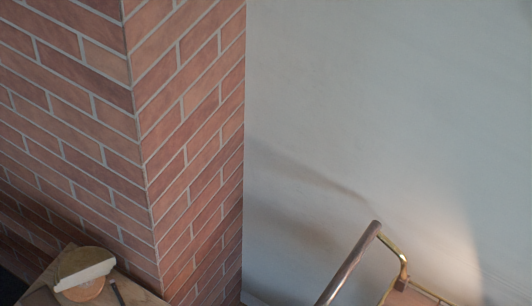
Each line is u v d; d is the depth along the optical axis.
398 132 1.635
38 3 1.355
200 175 1.840
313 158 1.866
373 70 1.551
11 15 1.438
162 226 1.787
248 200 2.170
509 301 1.818
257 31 1.665
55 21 1.367
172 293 2.046
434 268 1.898
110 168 1.646
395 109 1.593
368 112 1.645
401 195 1.775
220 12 1.540
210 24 1.528
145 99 1.446
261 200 2.131
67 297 1.915
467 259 1.799
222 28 1.581
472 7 1.309
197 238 2.016
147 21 1.324
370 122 1.663
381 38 1.480
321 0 1.499
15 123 1.768
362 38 1.508
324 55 1.601
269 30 1.642
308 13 1.543
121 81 1.377
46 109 1.624
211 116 1.741
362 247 1.766
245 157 2.029
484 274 1.801
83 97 1.496
